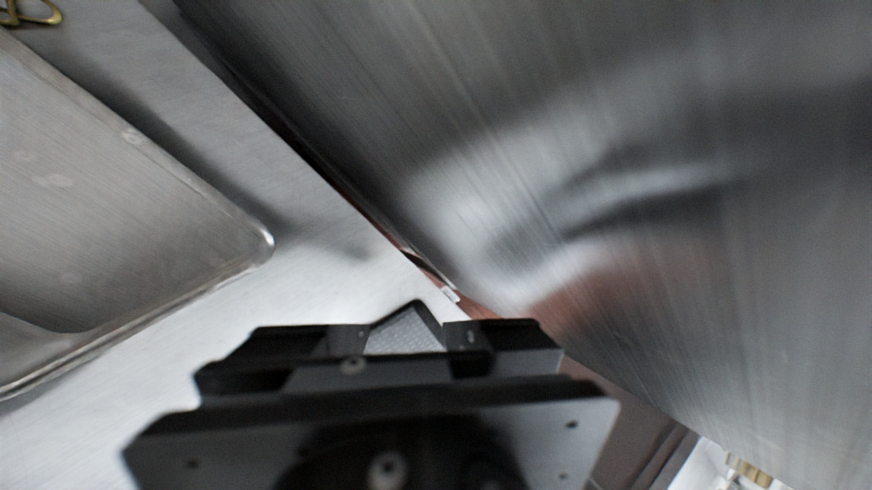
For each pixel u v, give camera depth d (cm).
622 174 5.9
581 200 7.4
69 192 19.4
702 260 6.2
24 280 19.2
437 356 6.1
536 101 6.0
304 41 12.0
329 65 12.2
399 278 32.9
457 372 6.2
